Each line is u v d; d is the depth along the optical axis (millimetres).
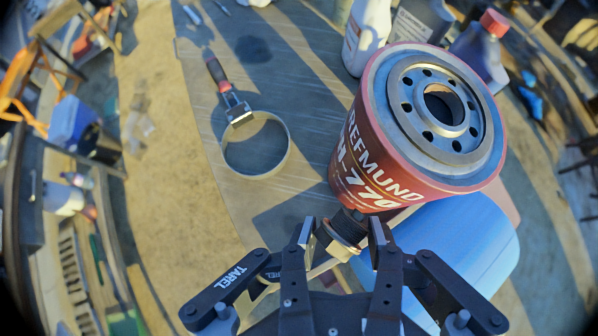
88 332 504
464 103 120
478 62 232
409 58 130
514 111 1385
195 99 375
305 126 358
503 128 114
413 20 309
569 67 1827
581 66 2047
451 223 263
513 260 220
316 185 322
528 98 1427
